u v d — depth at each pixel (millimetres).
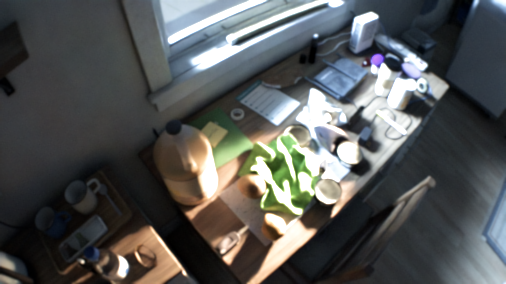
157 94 899
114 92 812
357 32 1139
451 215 1609
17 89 576
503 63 1492
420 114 1065
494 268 1391
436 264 1471
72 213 867
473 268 1420
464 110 2035
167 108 1014
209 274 1552
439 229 1574
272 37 1079
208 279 1539
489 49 1526
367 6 1379
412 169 1788
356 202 1198
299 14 1081
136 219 857
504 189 1651
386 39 1259
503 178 1696
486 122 1971
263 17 1088
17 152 688
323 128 979
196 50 996
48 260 798
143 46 748
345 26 1388
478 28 1489
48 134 736
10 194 750
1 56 381
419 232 1579
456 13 2695
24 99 609
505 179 1690
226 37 1026
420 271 1465
